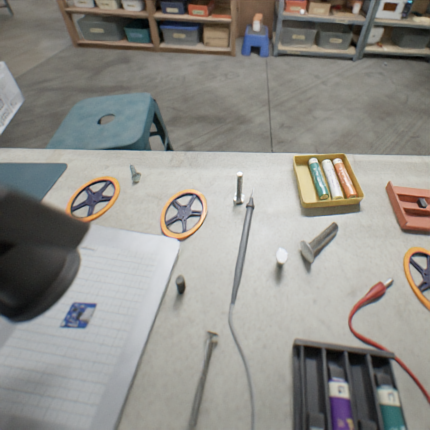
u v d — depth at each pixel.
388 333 0.247
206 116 1.486
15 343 0.211
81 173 0.367
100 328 0.224
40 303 0.165
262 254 0.297
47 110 1.404
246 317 0.247
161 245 0.285
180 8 1.994
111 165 0.383
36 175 0.356
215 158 0.413
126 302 0.240
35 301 0.165
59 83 1.632
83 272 0.257
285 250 0.283
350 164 0.429
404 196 0.366
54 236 0.122
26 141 1.206
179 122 1.420
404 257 0.306
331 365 0.218
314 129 1.475
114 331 0.223
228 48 2.204
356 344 0.238
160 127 1.137
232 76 1.913
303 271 0.286
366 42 2.308
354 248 0.312
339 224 0.337
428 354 0.237
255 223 0.328
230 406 0.201
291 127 1.471
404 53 2.401
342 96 1.813
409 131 1.540
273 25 2.568
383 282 0.284
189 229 0.309
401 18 2.273
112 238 0.287
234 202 0.350
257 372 0.217
